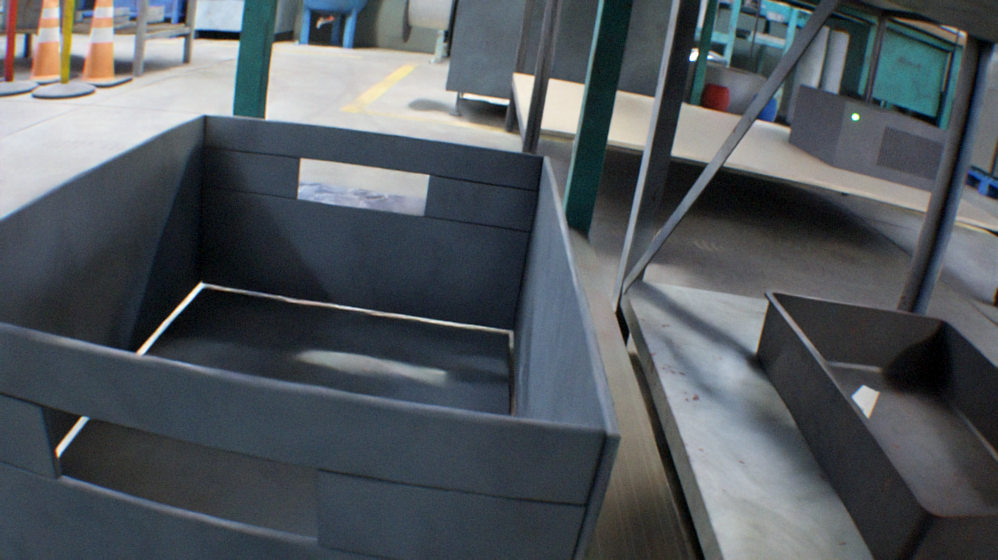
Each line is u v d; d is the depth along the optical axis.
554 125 1.647
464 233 0.613
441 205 0.604
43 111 2.144
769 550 0.551
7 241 0.304
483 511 0.234
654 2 2.690
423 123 2.644
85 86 2.491
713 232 1.894
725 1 4.561
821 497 0.630
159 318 0.537
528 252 0.608
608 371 0.631
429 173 0.594
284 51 4.428
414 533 0.238
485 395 0.540
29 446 0.228
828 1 0.469
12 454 0.230
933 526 0.478
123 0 4.595
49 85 2.421
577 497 0.232
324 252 0.618
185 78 3.029
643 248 1.087
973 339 1.470
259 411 0.220
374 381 0.531
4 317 0.308
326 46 5.013
